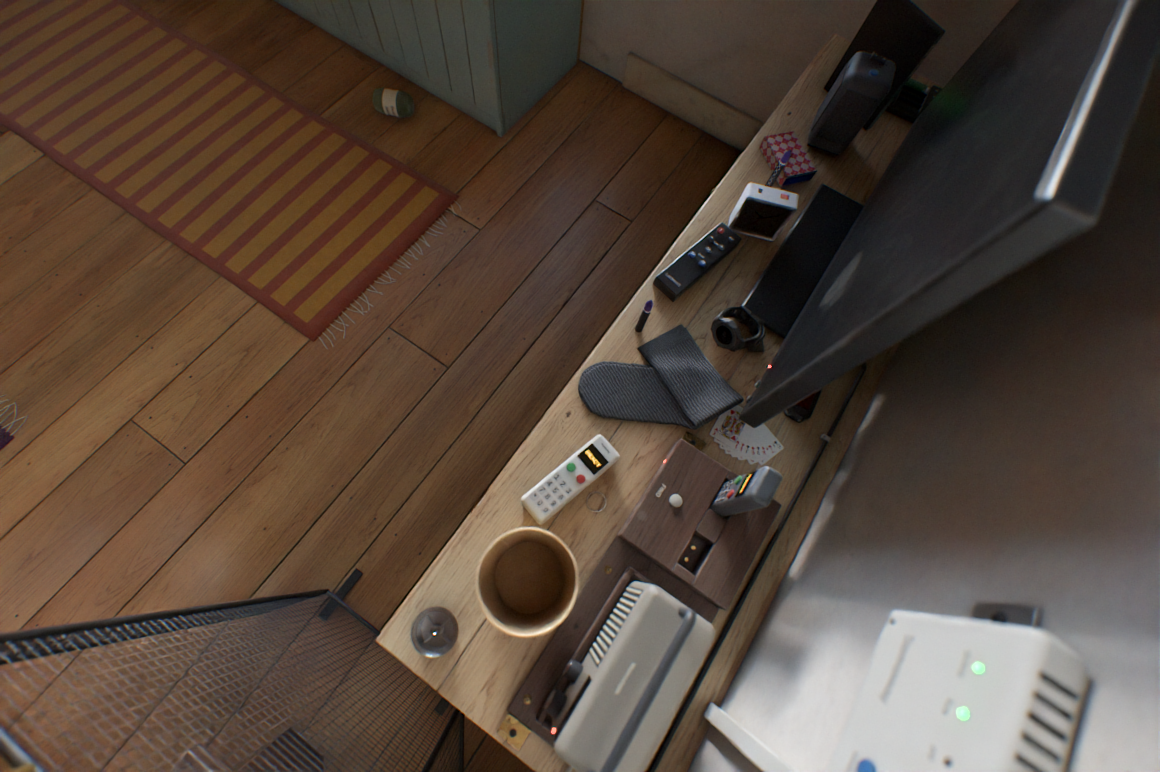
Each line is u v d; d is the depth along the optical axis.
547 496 0.668
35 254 1.345
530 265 1.426
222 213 1.417
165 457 1.185
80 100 1.522
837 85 0.848
